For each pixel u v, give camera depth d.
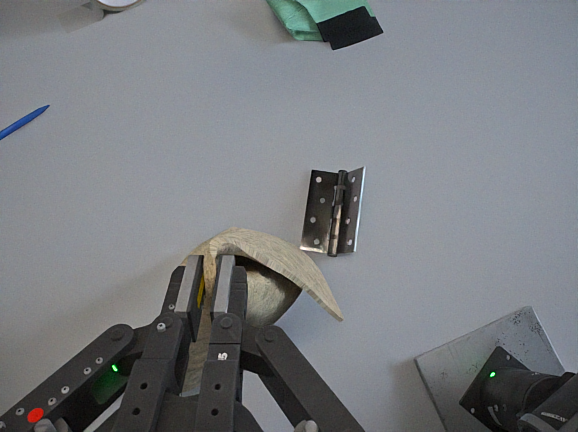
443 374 0.458
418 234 0.506
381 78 0.555
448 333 0.479
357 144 0.532
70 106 0.534
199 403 0.141
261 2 0.578
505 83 0.558
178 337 0.167
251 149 0.526
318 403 0.147
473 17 0.582
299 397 0.148
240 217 0.505
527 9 0.588
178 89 0.543
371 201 0.514
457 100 0.550
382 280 0.492
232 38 0.563
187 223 0.502
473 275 0.496
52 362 0.461
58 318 0.472
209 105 0.539
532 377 0.387
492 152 0.534
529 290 0.493
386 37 0.570
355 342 0.474
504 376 0.425
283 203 0.511
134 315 0.475
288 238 0.501
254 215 0.506
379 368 0.468
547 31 0.580
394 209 0.513
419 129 0.539
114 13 0.568
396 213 0.511
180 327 0.170
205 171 0.518
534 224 0.513
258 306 0.263
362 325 0.479
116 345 0.163
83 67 0.548
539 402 0.363
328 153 0.528
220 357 0.160
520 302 0.490
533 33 0.578
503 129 0.542
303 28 0.557
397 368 0.469
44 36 0.557
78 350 0.464
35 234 0.494
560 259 0.503
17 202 0.502
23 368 0.458
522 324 0.473
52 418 0.144
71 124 0.528
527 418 0.334
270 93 0.545
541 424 0.320
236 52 0.559
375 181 0.520
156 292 0.482
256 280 0.247
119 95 0.539
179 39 0.561
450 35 0.574
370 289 0.489
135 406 0.139
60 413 0.147
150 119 0.532
